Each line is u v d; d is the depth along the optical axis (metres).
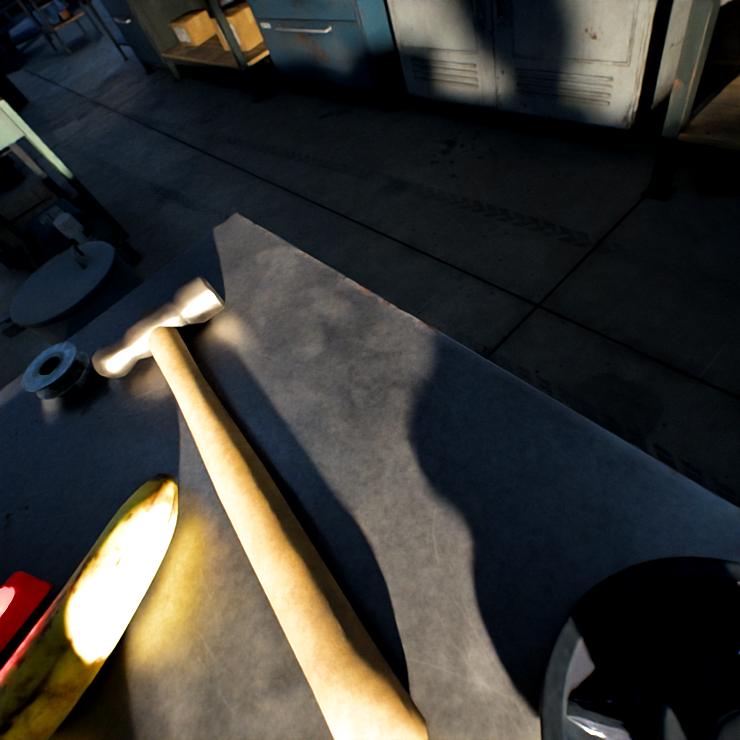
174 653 0.230
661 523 0.200
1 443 0.370
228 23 2.971
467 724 0.180
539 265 1.459
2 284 2.571
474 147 1.968
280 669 0.211
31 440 0.361
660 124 1.691
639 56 1.376
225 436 0.272
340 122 2.505
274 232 2.044
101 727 0.220
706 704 0.129
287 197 2.194
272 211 2.158
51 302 1.258
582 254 1.433
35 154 3.911
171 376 0.319
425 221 1.767
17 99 5.120
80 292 1.255
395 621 0.209
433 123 2.195
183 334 0.383
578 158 1.716
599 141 1.729
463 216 1.716
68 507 0.308
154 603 0.249
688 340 1.160
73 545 0.288
